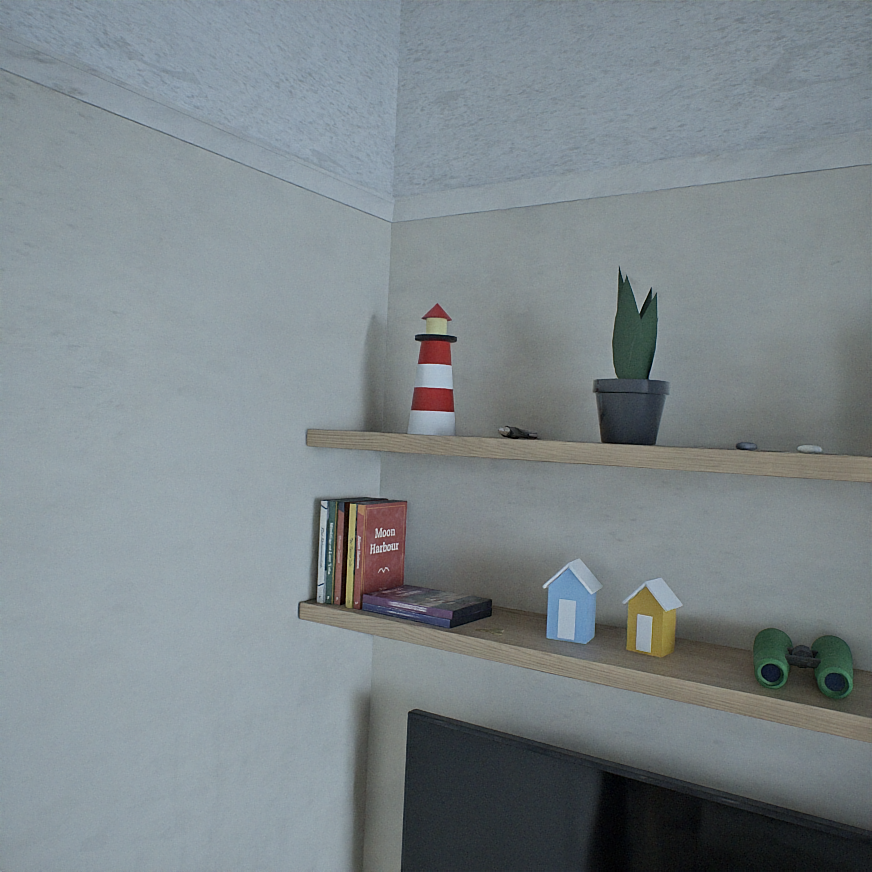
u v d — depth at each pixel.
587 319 1.489
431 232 1.676
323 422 1.580
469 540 1.617
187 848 1.347
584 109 1.498
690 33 1.395
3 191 1.049
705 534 1.370
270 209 1.439
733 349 1.350
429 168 1.681
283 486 1.497
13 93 1.055
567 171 1.515
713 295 1.368
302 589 1.551
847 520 1.255
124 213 1.197
